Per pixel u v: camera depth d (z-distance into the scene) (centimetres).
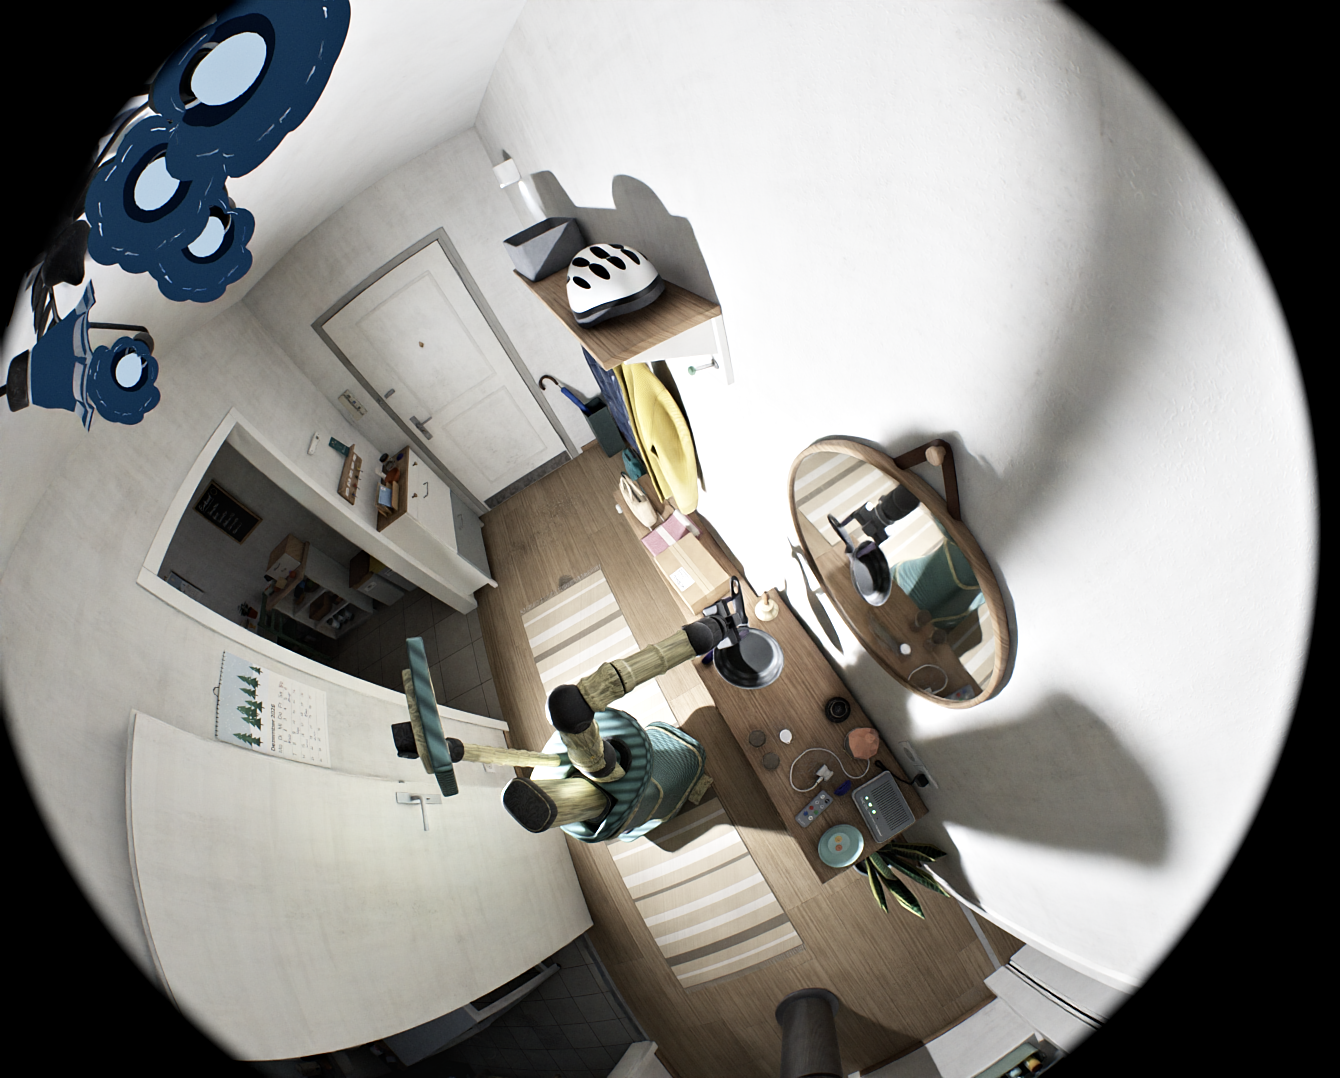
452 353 219.6
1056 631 26.7
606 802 100.7
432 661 257.9
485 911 94.2
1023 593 30.6
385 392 213.9
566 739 75.3
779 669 101.3
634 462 256.0
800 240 35.6
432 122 85.1
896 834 79.4
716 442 111.1
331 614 274.3
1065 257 11.8
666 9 18.3
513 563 284.6
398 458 230.9
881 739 97.0
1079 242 10.1
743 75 22.1
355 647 290.2
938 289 24.3
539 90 54.1
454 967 64.5
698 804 165.4
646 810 116.7
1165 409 9.4
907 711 74.5
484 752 79.4
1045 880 28.8
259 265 100.6
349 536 182.1
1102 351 12.9
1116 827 15.1
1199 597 8.6
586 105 47.3
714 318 63.7
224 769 46.4
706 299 64.4
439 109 74.4
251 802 48.7
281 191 52.9
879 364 37.3
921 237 22.3
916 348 31.0
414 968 53.6
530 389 265.7
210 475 171.0
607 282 60.3
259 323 139.0
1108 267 9.1
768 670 105.3
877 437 45.0
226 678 69.4
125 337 15.4
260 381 133.6
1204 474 7.2
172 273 15.7
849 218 27.6
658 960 120.8
